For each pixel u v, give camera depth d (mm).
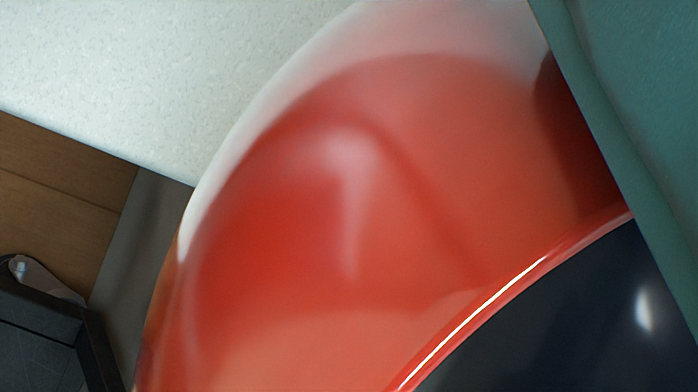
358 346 126
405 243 128
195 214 160
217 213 154
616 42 107
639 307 207
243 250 145
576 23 116
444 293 123
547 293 210
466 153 131
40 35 291
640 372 210
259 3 301
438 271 125
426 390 213
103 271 1284
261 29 304
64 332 1184
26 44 291
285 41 306
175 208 1212
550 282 209
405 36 147
